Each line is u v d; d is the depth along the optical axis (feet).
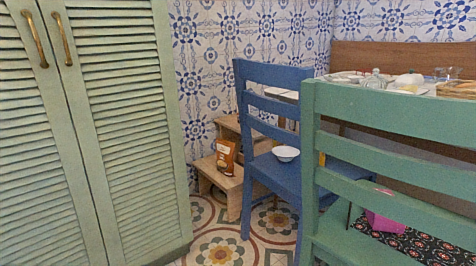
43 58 2.458
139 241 3.758
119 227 3.528
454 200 4.967
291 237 4.812
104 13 2.765
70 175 2.980
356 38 6.999
